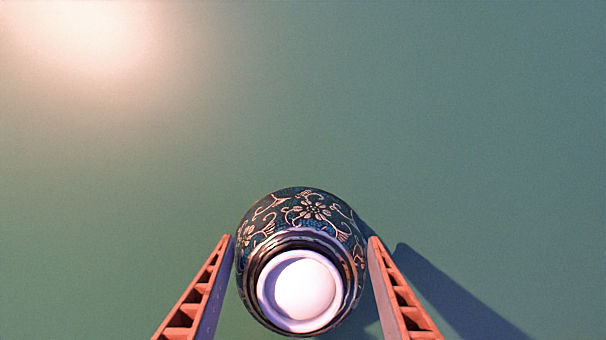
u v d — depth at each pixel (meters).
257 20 0.211
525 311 0.232
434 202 0.223
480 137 0.218
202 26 0.211
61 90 0.216
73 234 0.227
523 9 0.209
